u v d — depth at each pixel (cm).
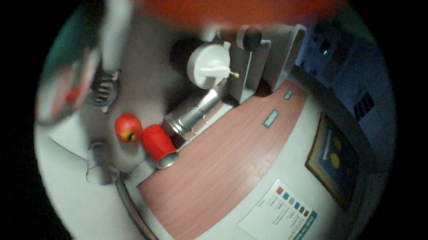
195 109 25.7
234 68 33.9
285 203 25.9
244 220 24.6
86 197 7.9
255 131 40.3
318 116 44.5
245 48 19.3
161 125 30.6
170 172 32.9
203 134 40.2
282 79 52.6
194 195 29.2
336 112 46.5
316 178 28.6
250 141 38.3
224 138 39.2
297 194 27.0
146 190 28.9
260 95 50.5
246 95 46.5
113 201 16.0
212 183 31.2
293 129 40.9
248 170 33.0
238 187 30.3
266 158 34.7
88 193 9.3
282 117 43.5
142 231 15.7
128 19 7.5
